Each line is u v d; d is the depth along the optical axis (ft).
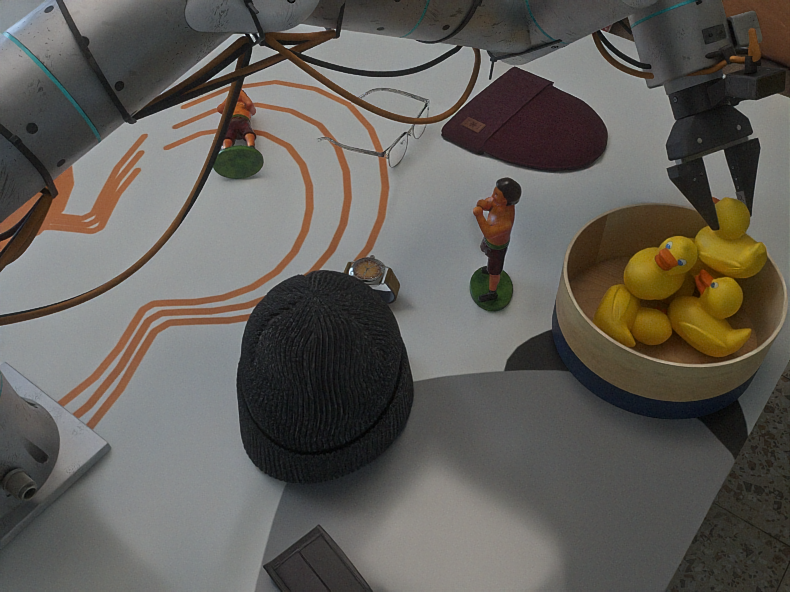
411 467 2.968
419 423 3.086
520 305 3.450
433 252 3.653
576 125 4.114
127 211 3.845
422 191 3.910
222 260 3.636
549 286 3.516
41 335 3.377
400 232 3.735
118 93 2.059
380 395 2.762
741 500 5.661
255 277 3.569
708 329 3.107
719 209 3.070
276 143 4.152
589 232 3.325
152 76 2.106
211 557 2.760
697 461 2.970
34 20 1.993
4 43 1.969
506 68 4.545
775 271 3.114
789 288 3.493
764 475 5.781
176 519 2.849
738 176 3.100
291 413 2.683
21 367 3.274
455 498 2.888
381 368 2.732
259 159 3.903
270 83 4.481
